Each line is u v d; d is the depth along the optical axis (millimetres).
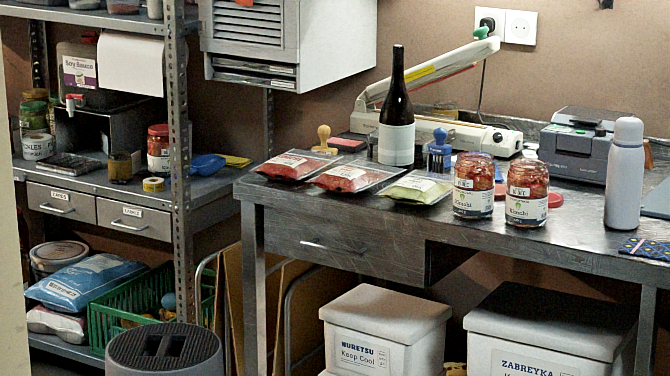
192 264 3225
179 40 3014
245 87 3505
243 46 2967
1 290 1350
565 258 2300
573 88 2963
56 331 3613
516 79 3038
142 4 3257
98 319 3463
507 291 2716
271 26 2910
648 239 2333
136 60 3116
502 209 2503
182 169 3115
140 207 3226
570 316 2586
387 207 2513
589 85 2939
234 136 3577
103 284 3633
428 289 3356
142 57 3102
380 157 2749
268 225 2709
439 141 2685
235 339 3166
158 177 3282
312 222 2640
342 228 2601
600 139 2619
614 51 2882
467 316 2581
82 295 3562
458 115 3112
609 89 2914
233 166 3462
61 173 3392
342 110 3346
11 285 1358
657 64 2834
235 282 3150
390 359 2738
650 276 2217
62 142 3566
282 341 3118
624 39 2860
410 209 2501
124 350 2890
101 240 4001
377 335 2735
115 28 3102
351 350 2798
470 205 2430
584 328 2527
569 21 2921
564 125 2821
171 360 2844
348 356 2809
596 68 2917
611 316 2587
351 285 3392
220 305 3176
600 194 2601
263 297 2791
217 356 2885
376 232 2556
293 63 3010
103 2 3342
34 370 3678
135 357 2858
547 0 2937
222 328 3217
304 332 3215
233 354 3308
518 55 3017
